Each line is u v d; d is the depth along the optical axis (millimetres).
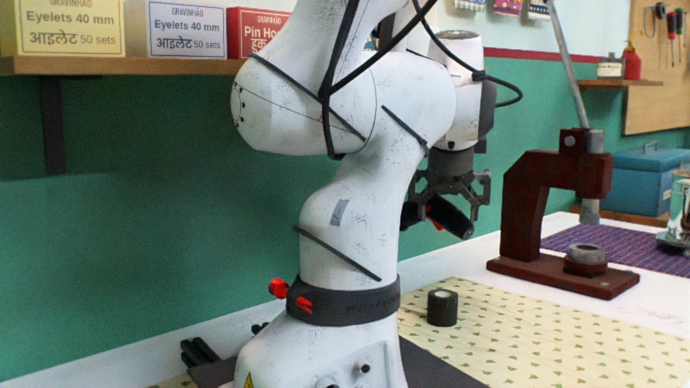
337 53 557
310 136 599
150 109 904
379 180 644
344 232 634
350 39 578
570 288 1165
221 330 982
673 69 2412
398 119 632
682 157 1887
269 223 1092
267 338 665
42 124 799
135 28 776
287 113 579
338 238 636
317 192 680
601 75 1809
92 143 850
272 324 683
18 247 798
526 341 946
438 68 674
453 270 1299
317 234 645
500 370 851
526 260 1284
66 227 840
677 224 1397
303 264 671
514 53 1587
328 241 640
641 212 1784
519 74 1618
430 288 1185
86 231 860
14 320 806
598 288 1128
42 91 789
